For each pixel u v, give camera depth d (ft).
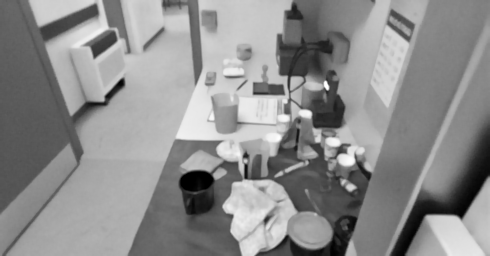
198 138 3.442
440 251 1.100
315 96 3.829
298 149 3.069
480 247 1.109
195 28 5.717
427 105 0.835
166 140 8.706
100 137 8.814
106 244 5.779
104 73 10.007
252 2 5.469
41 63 6.239
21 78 5.739
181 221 2.441
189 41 16.767
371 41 3.066
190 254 2.188
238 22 5.672
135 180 7.285
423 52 0.861
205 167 2.890
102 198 6.783
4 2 5.291
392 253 1.449
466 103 0.995
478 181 1.180
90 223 6.195
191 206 2.451
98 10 10.641
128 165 7.756
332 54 3.807
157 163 7.830
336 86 3.325
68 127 7.392
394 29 2.451
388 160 1.063
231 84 4.688
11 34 5.467
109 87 10.382
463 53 0.697
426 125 0.837
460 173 1.161
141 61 14.092
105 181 7.249
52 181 6.728
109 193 6.915
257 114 3.881
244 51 5.447
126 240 5.857
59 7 8.636
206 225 2.408
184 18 21.343
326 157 3.088
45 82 6.378
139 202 6.689
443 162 1.134
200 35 5.824
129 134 8.955
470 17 0.678
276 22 5.648
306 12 5.532
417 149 0.879
